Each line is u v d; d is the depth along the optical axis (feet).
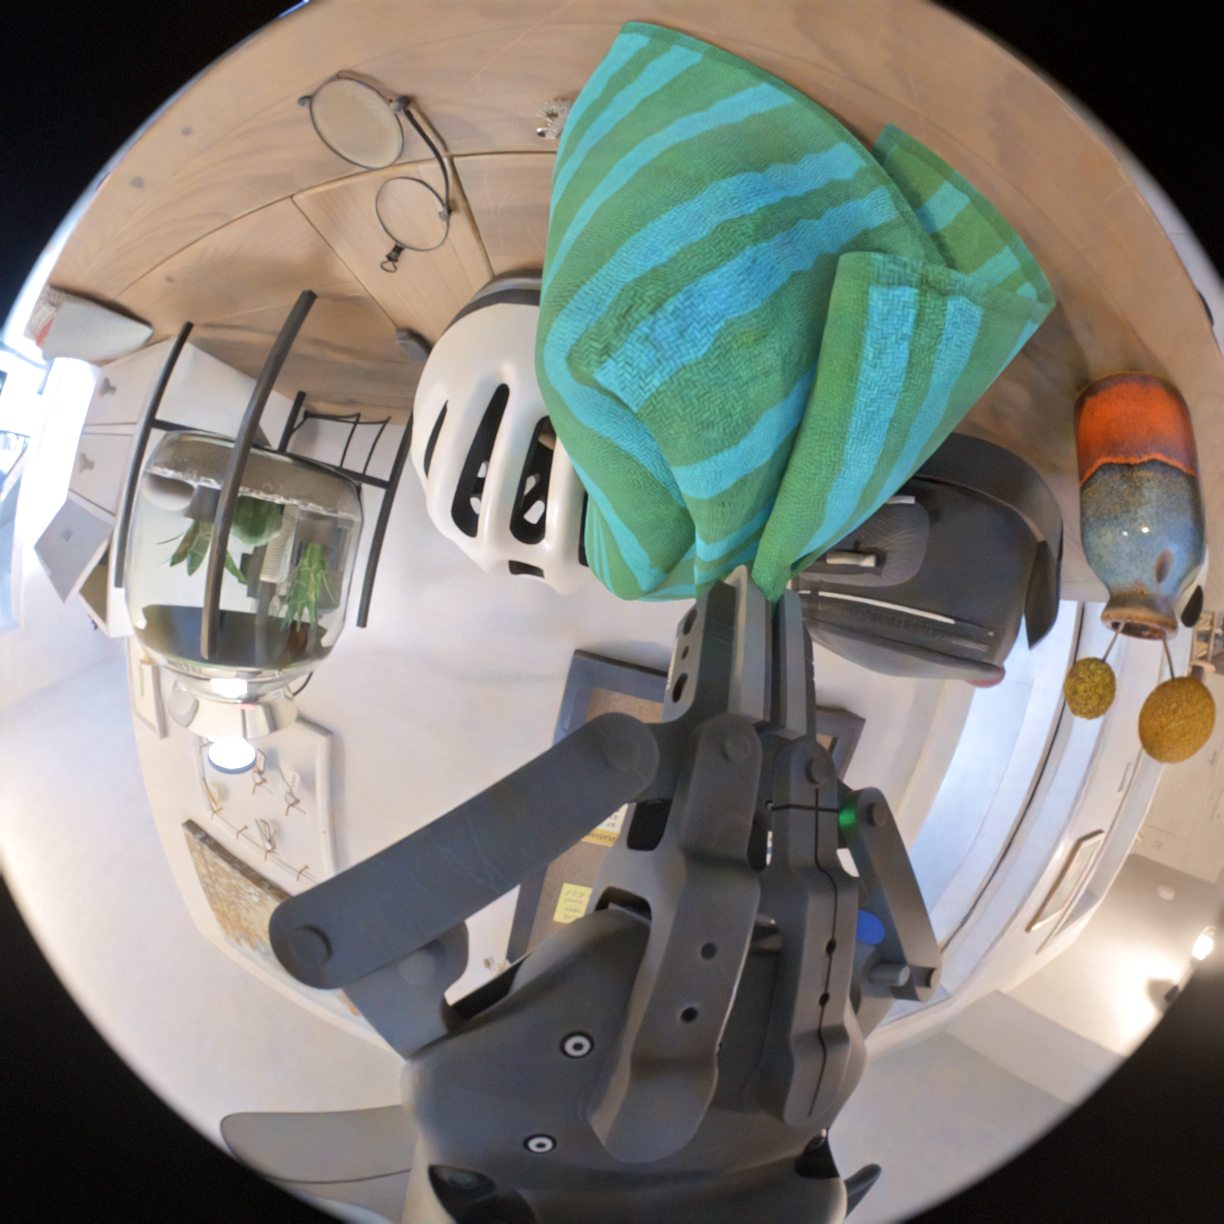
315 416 1.305
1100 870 2.465
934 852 3.300
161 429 0.480
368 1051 1.477
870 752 1.555
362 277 0.442
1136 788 2.433
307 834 1.444
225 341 0.586
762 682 0.221
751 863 0.215
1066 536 0.567
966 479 0.453
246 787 1.417
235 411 0.859
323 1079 0.894
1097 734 1.704
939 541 0.647
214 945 1.476
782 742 0.219
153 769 1.400
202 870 1.343
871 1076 1.630
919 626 0.651
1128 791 1.802
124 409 0.452
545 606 1.466
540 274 0.421
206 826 1.442
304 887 1.489
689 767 0.178
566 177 0.174
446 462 0.533
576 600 1.469
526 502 1.201
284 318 0.540
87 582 0.553
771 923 0.174
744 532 0.257
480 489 1.033
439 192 0.276
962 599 0.618
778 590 0.268
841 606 0.802
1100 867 2.503
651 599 0.567
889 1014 1.825
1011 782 2.567
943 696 1.517
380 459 1.408
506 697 1.477
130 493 0.448
